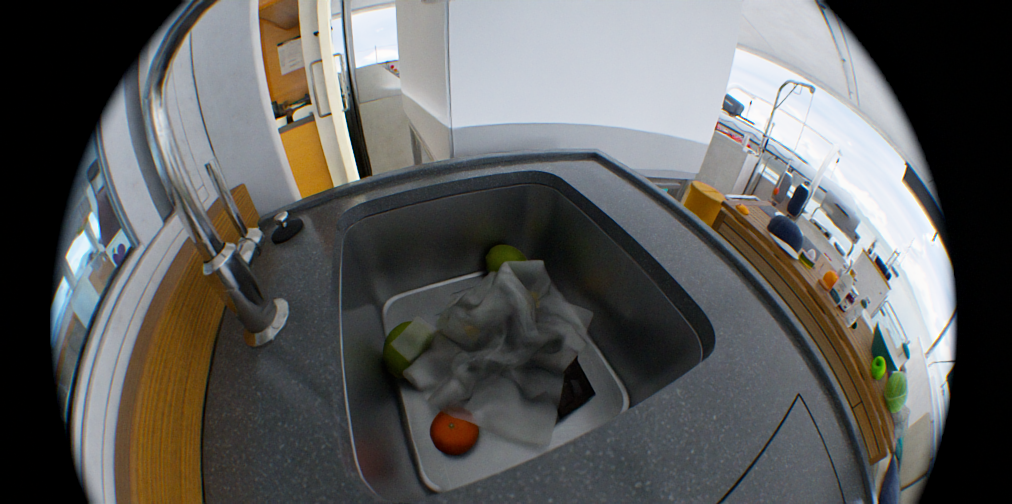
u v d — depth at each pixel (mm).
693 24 271
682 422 144
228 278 123
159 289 109
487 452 285
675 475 124
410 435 290
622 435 141
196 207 86
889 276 691
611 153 550
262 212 300
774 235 697
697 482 120
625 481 125
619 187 336
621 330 318
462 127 405
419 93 568
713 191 1774
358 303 283
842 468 93
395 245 356
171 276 118
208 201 196
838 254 1202
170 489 57
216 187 113
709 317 198
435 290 428
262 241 171
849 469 88
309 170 1203
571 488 124
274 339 168
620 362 333
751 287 228
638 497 119
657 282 246
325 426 136
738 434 135
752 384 158
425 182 319
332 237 247
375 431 200
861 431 318
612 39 318
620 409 317
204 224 96
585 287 366
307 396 146
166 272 122
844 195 1400
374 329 322
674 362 244
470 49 295
